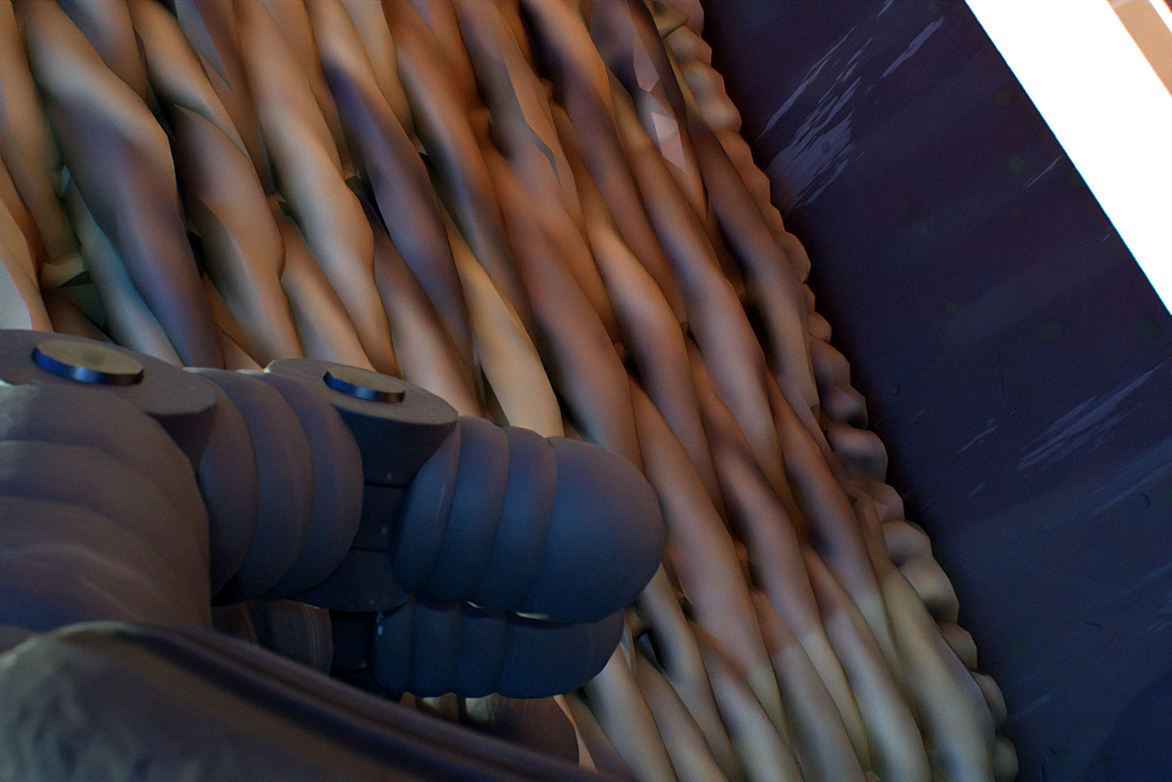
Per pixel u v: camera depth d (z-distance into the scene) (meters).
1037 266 0.282
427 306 0.243
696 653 0.258
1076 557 0.294
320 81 0.242
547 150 0.264
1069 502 0.292
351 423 0.071
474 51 0.264
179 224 0.208
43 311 0.196
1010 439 0.297
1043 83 0.094
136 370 0.062
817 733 0.274
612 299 0.273
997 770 0.303
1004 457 0.299
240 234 0.222
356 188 0.247
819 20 0.299
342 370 0.076
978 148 0.283
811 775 0.274
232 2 0.231
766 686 0.270
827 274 0.317
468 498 0.074
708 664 0.263
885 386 0.315
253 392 0.068
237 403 0.067
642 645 0.261
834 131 0.305
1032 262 0.282
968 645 0.306
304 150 0.232
